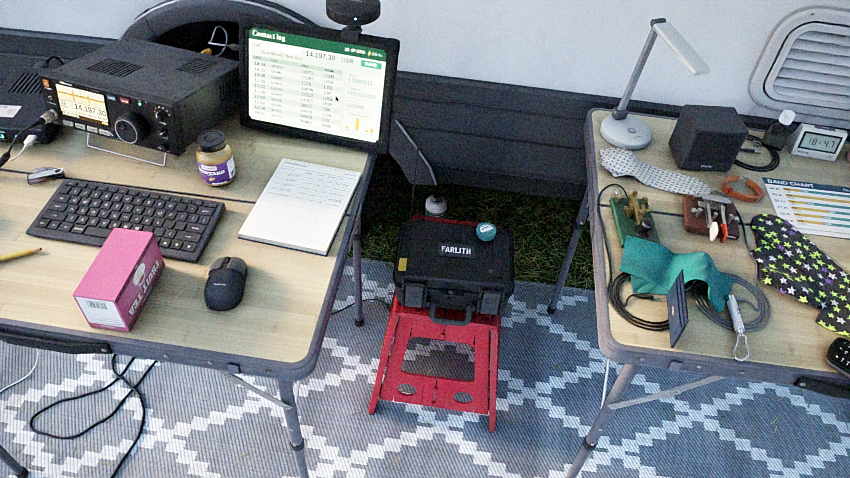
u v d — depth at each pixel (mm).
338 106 1172
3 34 1450
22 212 1048
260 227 1041
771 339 955
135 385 1595
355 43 1111
